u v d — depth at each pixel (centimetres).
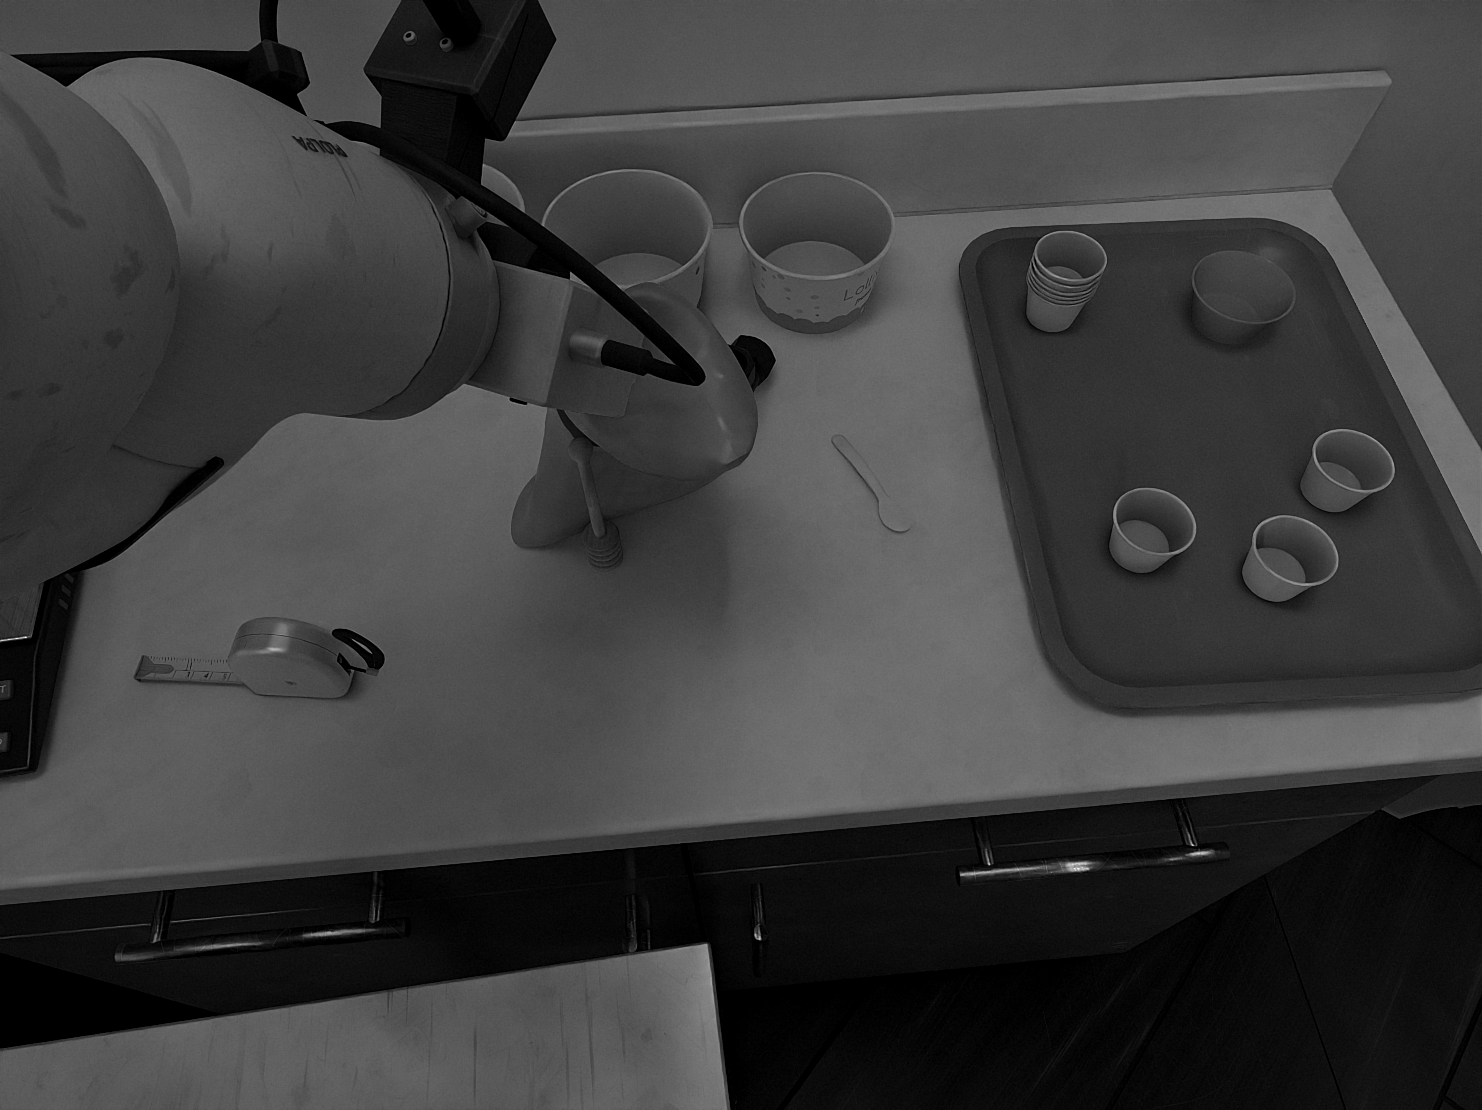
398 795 51.2
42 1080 48.1
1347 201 78.6
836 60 64.6
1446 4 65.1
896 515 59.7
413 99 30.5
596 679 54.5
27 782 51.6
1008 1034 126.9
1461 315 91.4
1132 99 66.9
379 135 27.7
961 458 62.0
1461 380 99.9
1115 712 53.4
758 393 64.7
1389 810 81.0
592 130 65.3
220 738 52.8
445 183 26.9
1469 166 76.7
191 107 22.0
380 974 91.9
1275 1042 126.4
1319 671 53.8
